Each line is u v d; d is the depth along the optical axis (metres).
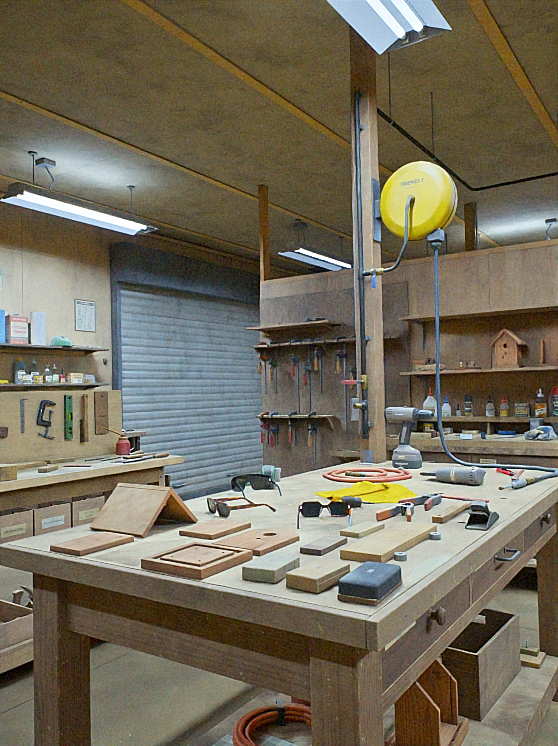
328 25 2.937
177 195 5.400
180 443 6.790
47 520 4.808
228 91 3.555
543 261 3.938
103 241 6.091
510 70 3.375
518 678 2.192
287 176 4.985
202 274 6.975
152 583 1.149
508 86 3.579
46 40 3.010
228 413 7.521
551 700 2.242
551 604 2.369
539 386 3.947
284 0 2.742
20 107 3.698
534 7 2.840
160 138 4.187
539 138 4.345
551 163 4.842
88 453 3.389
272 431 5.054
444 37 3.062
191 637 1.195
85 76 3.355
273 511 1.721
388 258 8.229
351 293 4.665
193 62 3.236
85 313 5.878
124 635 1.297
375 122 2.857
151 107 3.732
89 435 3.398
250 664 1.118
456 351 4.241
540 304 3.710
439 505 1.767
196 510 1.777
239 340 7.798
